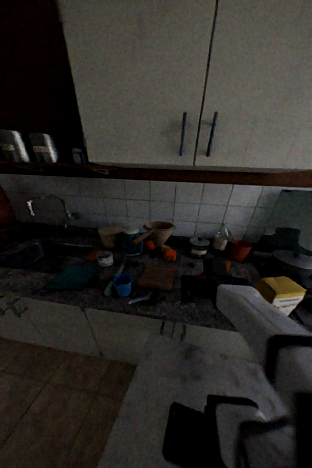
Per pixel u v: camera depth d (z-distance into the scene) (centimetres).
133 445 25.5
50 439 65.2
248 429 14.5
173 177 81.4
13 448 62.7
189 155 48.7
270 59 35.7
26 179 94.8
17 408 73.3
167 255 78.3
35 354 95.2
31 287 58.9
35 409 73.2
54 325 74.2
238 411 19.9
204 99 41.2
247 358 62.0
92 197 94.3
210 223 91.2
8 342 101.2
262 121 41.7
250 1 32.0
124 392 80.2
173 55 37.8
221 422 19.9
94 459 61.1
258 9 32.4
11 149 70.7
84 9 36.1
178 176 80.7
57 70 65.6
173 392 32.0
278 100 39.1
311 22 32.2
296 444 7.8
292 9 31.7
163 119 44.8
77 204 98.6
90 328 69.9
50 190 96.3
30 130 80.1
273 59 35.6
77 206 99.4
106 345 77.3
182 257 85.8
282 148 44.1
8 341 101.7
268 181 75.4
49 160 71.6
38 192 98.4
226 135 44.5
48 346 91.6
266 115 40.9
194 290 41.8
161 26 35.6
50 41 61.2
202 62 37.6
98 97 44.5
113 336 70.5
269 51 35.1
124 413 28.9
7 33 61.9
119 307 51.7
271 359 12.4
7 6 58.0
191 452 24.6
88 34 38.1
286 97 38.6
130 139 48.9
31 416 71.1
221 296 24.0
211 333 56.4
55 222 109.4
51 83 68.3
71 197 96.6
